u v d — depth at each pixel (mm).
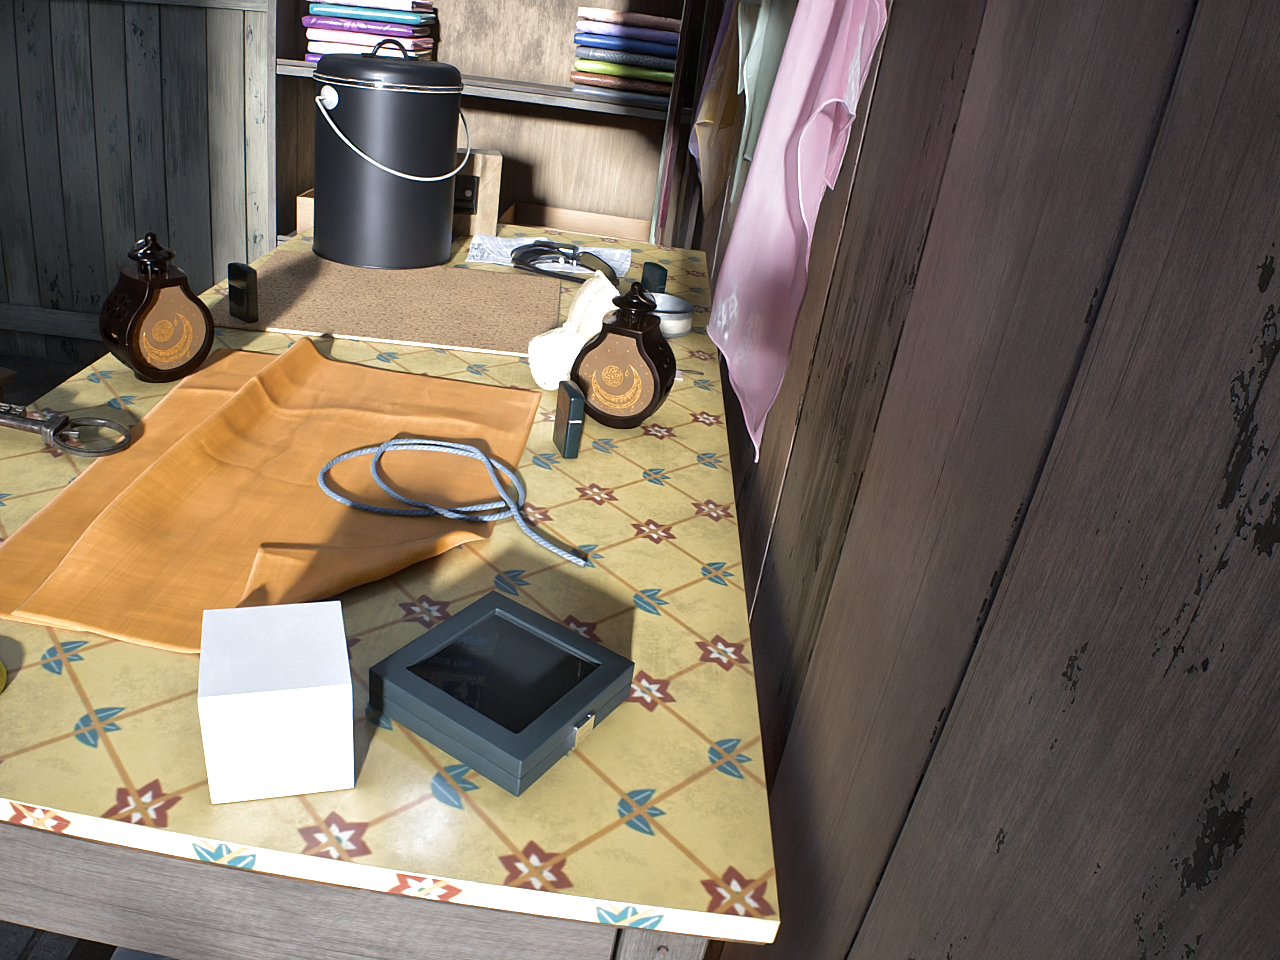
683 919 402
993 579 288
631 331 793
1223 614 173
